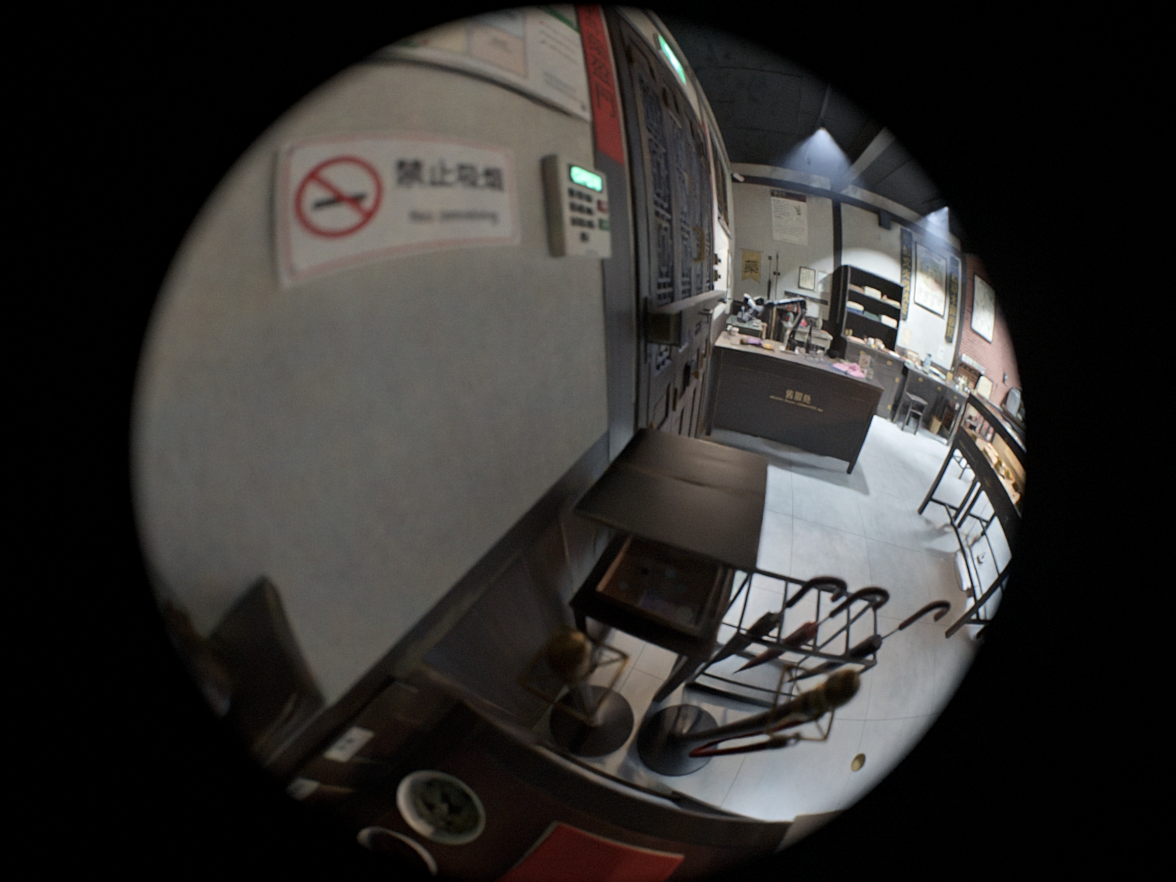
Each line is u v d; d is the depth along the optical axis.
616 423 0.681
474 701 0.439
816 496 1.644
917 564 0.934
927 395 2.136
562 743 0.726
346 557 0.212
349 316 0.173
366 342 0.194
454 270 0.243
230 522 0.109
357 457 0.212
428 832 0.114
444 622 0.343
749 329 2.271
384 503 0.245
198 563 0.076
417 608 0.298
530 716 0.731
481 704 0.463
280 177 0.061
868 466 1.801
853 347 2.363
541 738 0.672
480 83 0.134
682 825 0.152
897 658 0.581
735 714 0.734
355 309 0.176
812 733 0.529
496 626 0.457
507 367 0.349
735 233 2.895
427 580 0.308
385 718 0.235
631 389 0.713
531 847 0.134
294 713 0.062
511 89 0.166
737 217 2.743
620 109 0.342
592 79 0.237
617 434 0.702
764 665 0.866
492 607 0.436
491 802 0.205
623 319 0.584
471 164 0.192
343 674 0.200
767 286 3.069
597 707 0.286
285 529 0.156
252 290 0.094
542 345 0.394
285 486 0.155
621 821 0.177
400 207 0.162
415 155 0.143
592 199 0.339
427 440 0.276
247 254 0.077
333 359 0.173
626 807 0.199
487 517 0.383
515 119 0.202
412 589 0.289
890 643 0.671
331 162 0.089
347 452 0.203
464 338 0.282
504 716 0.568
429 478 0.289
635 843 0.136
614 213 0.446
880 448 1.981
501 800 0.211
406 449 0.257
